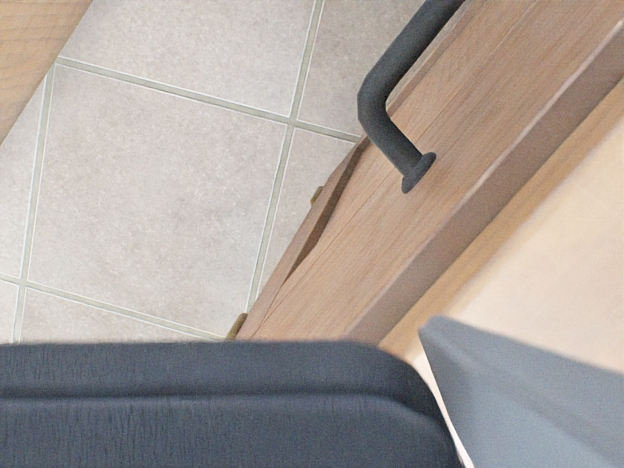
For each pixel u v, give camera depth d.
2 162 1.098
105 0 1.015
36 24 0.913
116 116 1.056
